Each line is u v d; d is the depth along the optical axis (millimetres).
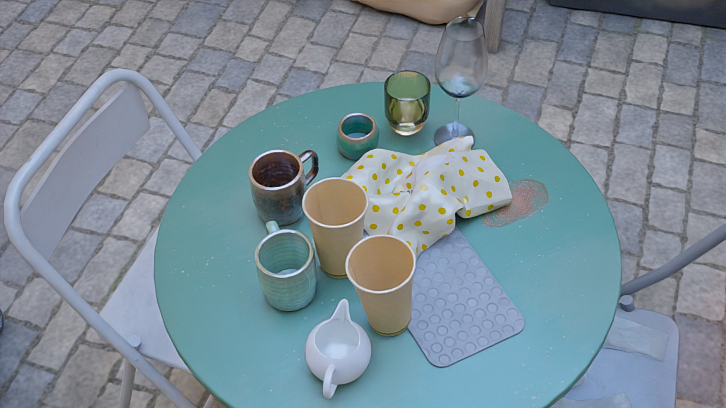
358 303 1188
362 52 2661
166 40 2721
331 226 1101
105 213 2251
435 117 1429
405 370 1118
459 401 1087
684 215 2210
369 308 1090
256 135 1409
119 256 2154
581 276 1211
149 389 1912
